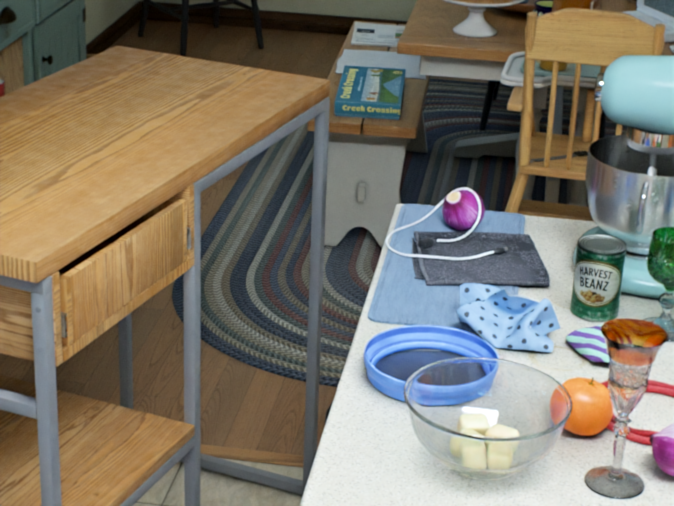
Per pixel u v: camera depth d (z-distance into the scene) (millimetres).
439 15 4469
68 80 2917
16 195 2341
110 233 2286
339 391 1938
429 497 1710
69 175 2432
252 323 4185
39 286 2137
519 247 2382
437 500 1705
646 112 2201
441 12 4504
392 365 2001
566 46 3600
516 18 4471
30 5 4400
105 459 2586
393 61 5068
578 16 3566
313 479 1736
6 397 2247
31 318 2199
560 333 2123
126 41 6911
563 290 2262
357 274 4534
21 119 2686
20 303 2197
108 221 2273
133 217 2344
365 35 5357
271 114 2767
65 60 4800
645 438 1837
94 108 2760
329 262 4606
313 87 2934
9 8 4224
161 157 2528
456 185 5284
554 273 2321
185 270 2546
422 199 5142
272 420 3694
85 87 2879
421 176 5356
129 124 2683
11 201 2317
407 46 4163
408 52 4169
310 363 3230
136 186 2397
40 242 2172
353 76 4723
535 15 3579
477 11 4255
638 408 1926
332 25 7161
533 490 1733
